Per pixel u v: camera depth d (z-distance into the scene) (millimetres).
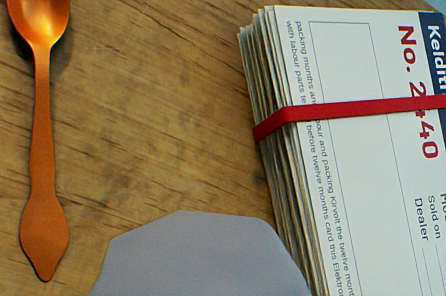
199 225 112
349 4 406
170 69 331
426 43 397
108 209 303
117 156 309
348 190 347
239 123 349
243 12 361
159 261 90
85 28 309
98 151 305
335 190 342
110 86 312
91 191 300
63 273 288
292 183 340
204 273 87
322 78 348
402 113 377
